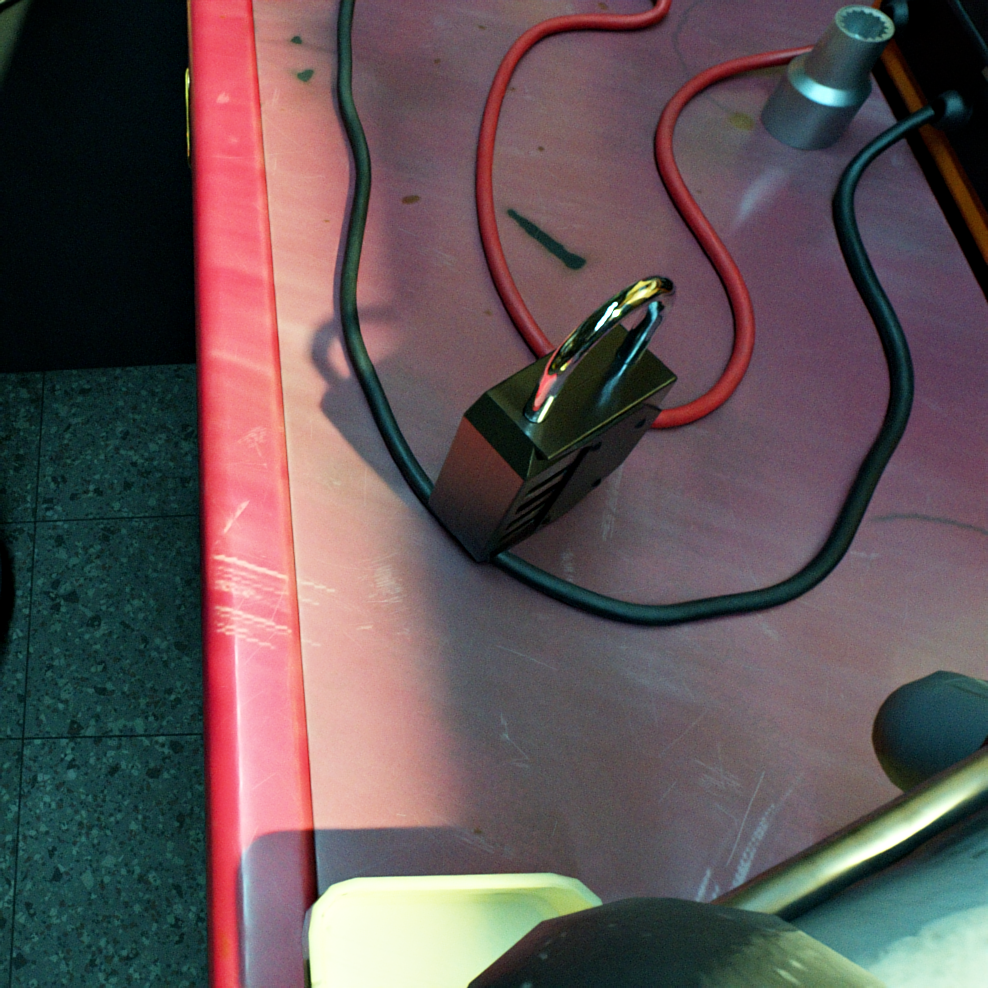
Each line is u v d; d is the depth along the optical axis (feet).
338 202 1.120
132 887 3.438
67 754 3.666
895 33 1.071
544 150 1.133
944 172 1.035
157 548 4.016
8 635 3.896
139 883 3.442
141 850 3.491
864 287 1.001
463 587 0.900
